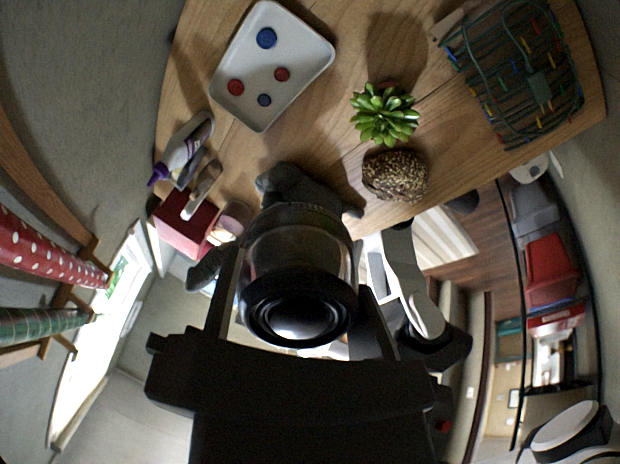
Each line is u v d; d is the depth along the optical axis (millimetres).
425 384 67
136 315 1629
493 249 1519
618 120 99
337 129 339
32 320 104
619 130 104
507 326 2732
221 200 596
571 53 107
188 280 328
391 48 220
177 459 644
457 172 325
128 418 767
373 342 100
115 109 253
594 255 329
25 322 88
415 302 487
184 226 548
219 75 298
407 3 168
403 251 603
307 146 381
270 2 194
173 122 412
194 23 233
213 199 605
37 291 178
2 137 56
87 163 251
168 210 542
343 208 429
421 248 1779
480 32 148
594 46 77
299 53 253
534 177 407
